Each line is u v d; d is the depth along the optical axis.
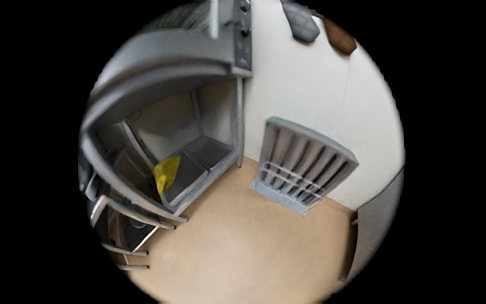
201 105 0.767
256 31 0.128
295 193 0.493
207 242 0.370
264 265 0.256
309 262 0.189
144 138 0.454
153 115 0.453
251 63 0.270
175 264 0.187
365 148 0.142
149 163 0.510
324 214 0.423
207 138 0.904
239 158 0.740
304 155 0.340
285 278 0.151
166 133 0.640
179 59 0.093
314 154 0.298
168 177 0.476
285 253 0.295
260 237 0.405
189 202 0.415
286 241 0.358
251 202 0.597
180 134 0.785
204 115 0.839
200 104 0.766
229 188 0.687
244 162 0.887
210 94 0.608
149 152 0.539
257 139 0.626
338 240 0.205
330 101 0.203
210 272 0.210
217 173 0.561
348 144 0.223
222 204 0.585
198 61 0.145
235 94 0.402
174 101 0.561
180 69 0.125
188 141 0.911
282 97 0.349
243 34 0.121
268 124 0.362
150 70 0.063
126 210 0.108
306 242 0.313
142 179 0.472
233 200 0.611
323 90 0.197
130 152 0.357
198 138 0.917
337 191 0.368
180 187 0.433
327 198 0.453
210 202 0.591
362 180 0.188
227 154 0.672
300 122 0.369
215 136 0.945
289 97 0.327
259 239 0.395
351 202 0.280
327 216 0.401
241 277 0.198
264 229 0.444
